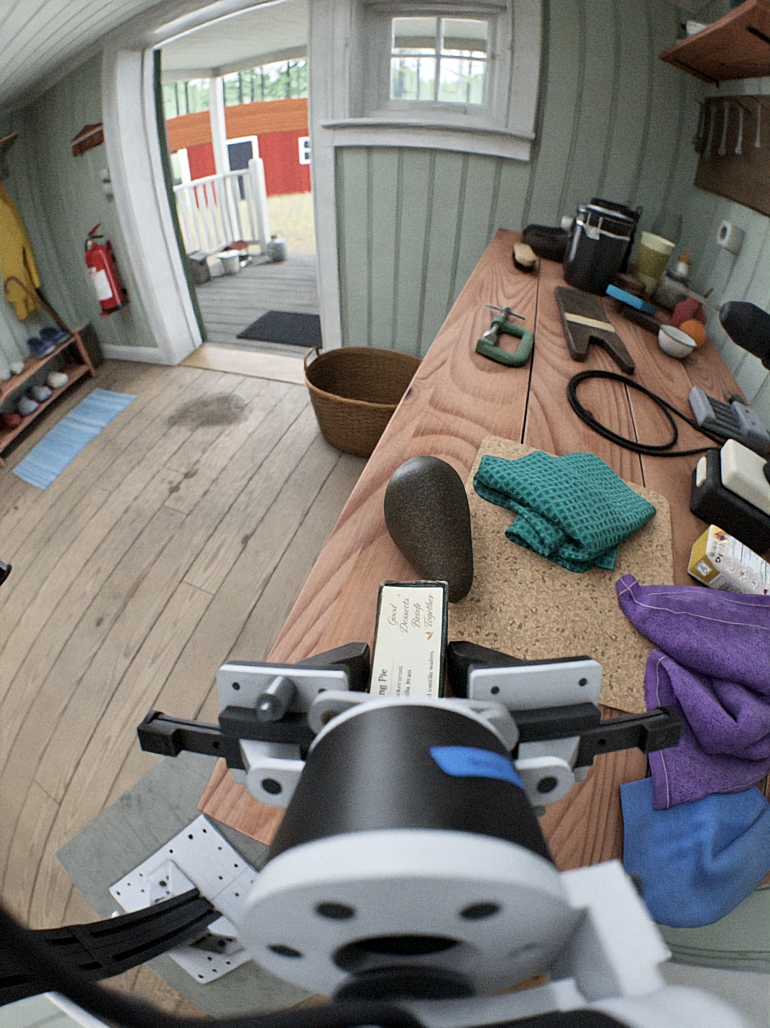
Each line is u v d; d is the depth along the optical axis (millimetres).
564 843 178
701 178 596
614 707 227
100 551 1283
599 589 284
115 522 1367
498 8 445
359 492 346
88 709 931
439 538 253
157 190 1376
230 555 1296
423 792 54
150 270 1608
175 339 1980
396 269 1318
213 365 2034
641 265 738
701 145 530
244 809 192
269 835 183
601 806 190
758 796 156
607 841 174
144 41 563
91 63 539
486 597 281
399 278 1343
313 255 3328
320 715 96
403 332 1522
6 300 1385
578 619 269
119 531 1342
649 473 372
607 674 242
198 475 1522
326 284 1435
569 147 787
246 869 409
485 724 85
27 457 1602
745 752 177
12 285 1348
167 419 1750
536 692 110
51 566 1228
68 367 1975
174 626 1128
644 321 604
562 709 107
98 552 1280
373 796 54
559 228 896
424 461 278
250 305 2565
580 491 297
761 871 106
